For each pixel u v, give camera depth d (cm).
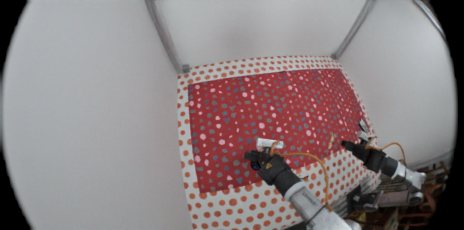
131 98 27.1
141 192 22.2
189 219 41.7
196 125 61.0
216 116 62.8
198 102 66.1
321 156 52.7
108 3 14.0
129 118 25.3
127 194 17.6
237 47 69.1
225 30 57.5
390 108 39.7
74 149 9.1
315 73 74.4
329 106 64.0
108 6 14.4
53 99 6.0
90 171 11.0
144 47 34.7
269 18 53.4
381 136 48.1
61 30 5.0
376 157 21.0
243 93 67.8
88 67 13.0
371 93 55.4
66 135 8.0
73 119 9.8
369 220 57.6
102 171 13.6
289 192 22.3
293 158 53.5
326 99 66.0
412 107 21.3
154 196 26.6
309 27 58.4
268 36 64.3
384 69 39.7
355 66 65.3
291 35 64.3
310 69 75.8
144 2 30.8
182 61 70.2
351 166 48.5
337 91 68.6
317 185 47.1
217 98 66.9
